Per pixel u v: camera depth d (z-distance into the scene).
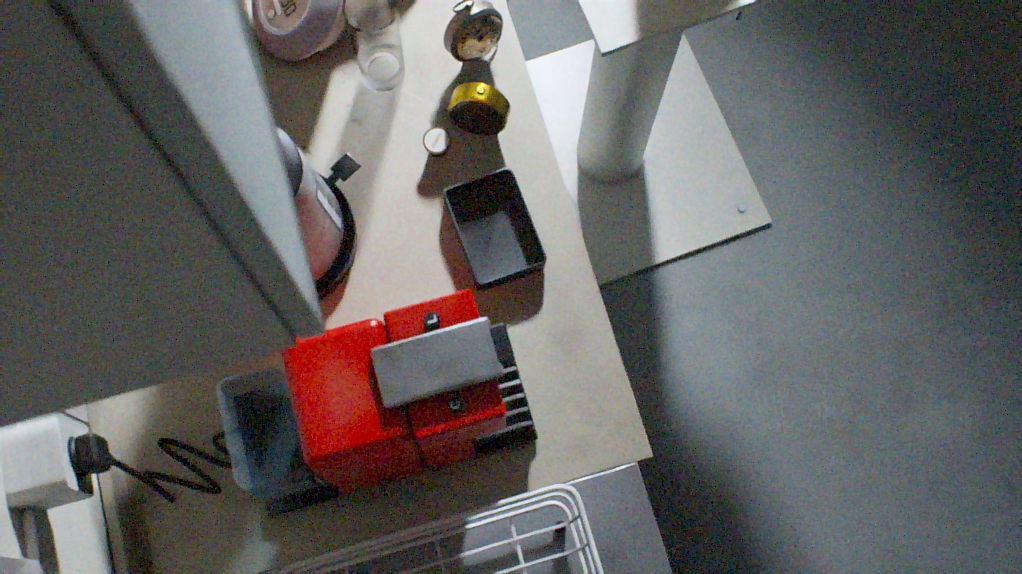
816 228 2.295
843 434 2.167
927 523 2.118
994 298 2.256
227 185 0.461
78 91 0.358
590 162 2.242
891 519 2.119
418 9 1.422
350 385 1.035
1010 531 2.116
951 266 2.275
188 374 0.697
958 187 2.328
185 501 1.231
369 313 1.299
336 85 1.388
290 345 0.702
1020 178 2.336
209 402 1.265
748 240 2.285
